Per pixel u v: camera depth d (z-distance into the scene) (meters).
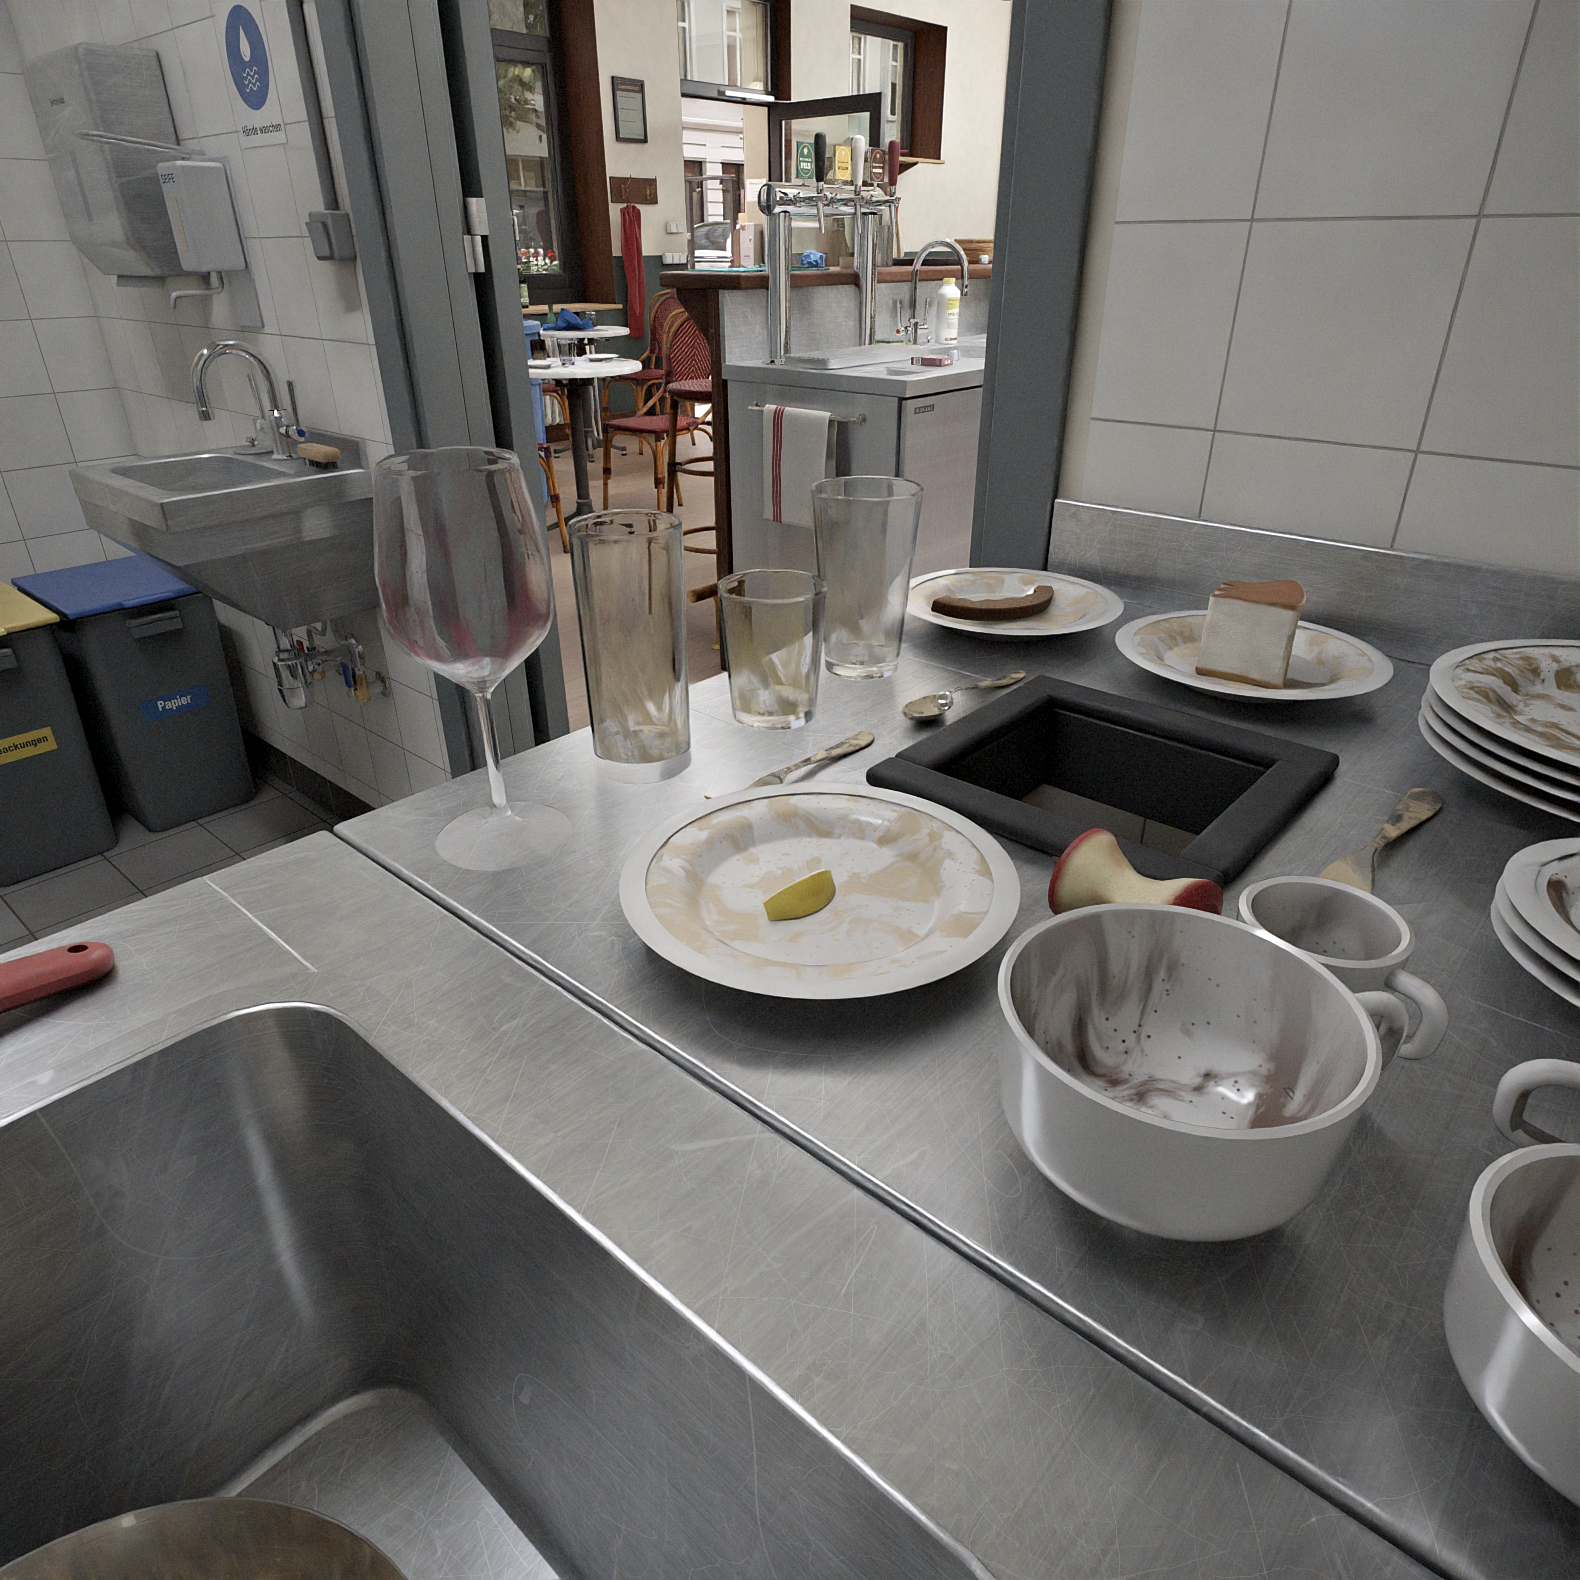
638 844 0.525
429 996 0.451
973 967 0.467
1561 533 0.722
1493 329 0.707
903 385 2.485
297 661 1.960
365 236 1.522
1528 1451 0.255
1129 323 0.864
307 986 0.456
